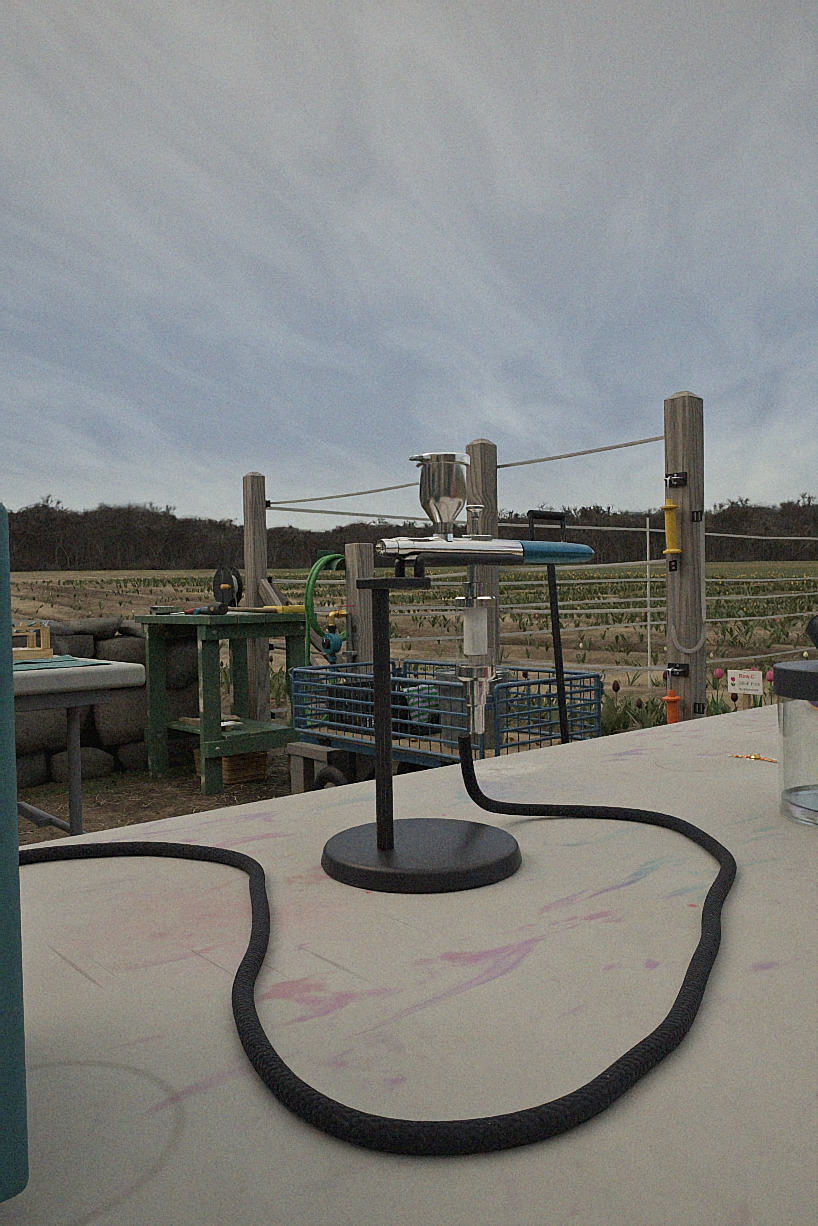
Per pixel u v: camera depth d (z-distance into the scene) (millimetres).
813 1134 210
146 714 4636
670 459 2858
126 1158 206
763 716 905
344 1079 238
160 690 4442
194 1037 262
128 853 450
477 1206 187
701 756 693
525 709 5735
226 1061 248
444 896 381
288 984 297
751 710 952
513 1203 188
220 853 433
